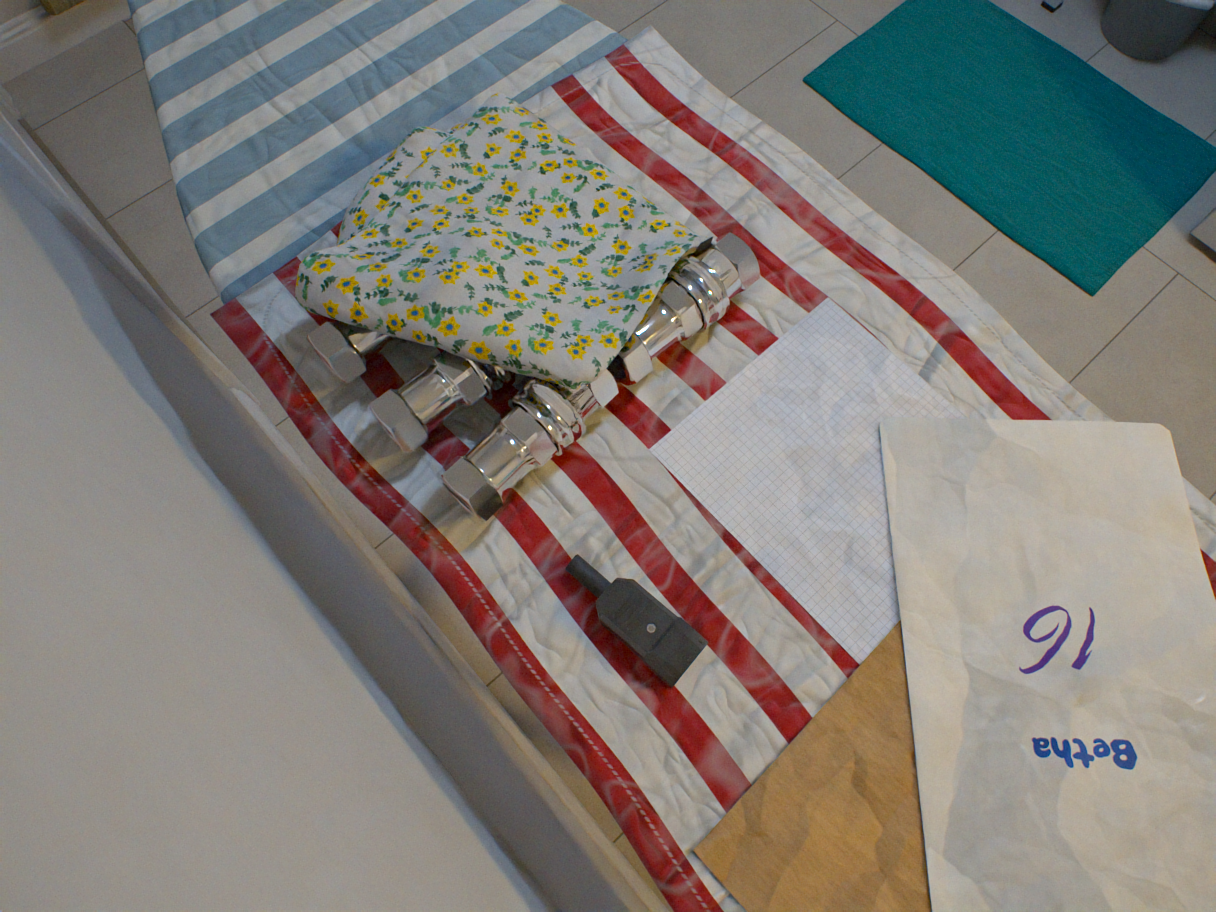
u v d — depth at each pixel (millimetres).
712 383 528
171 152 595
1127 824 429
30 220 740
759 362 533
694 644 446
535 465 479
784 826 428
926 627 466
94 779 176
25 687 178
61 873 145
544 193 550
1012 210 1648
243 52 631
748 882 418
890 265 563
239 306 544
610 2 1866
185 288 1567
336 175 588
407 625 1059
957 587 475
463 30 642
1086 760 441
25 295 481
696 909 415
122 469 384
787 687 457
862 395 525
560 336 472
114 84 1756
